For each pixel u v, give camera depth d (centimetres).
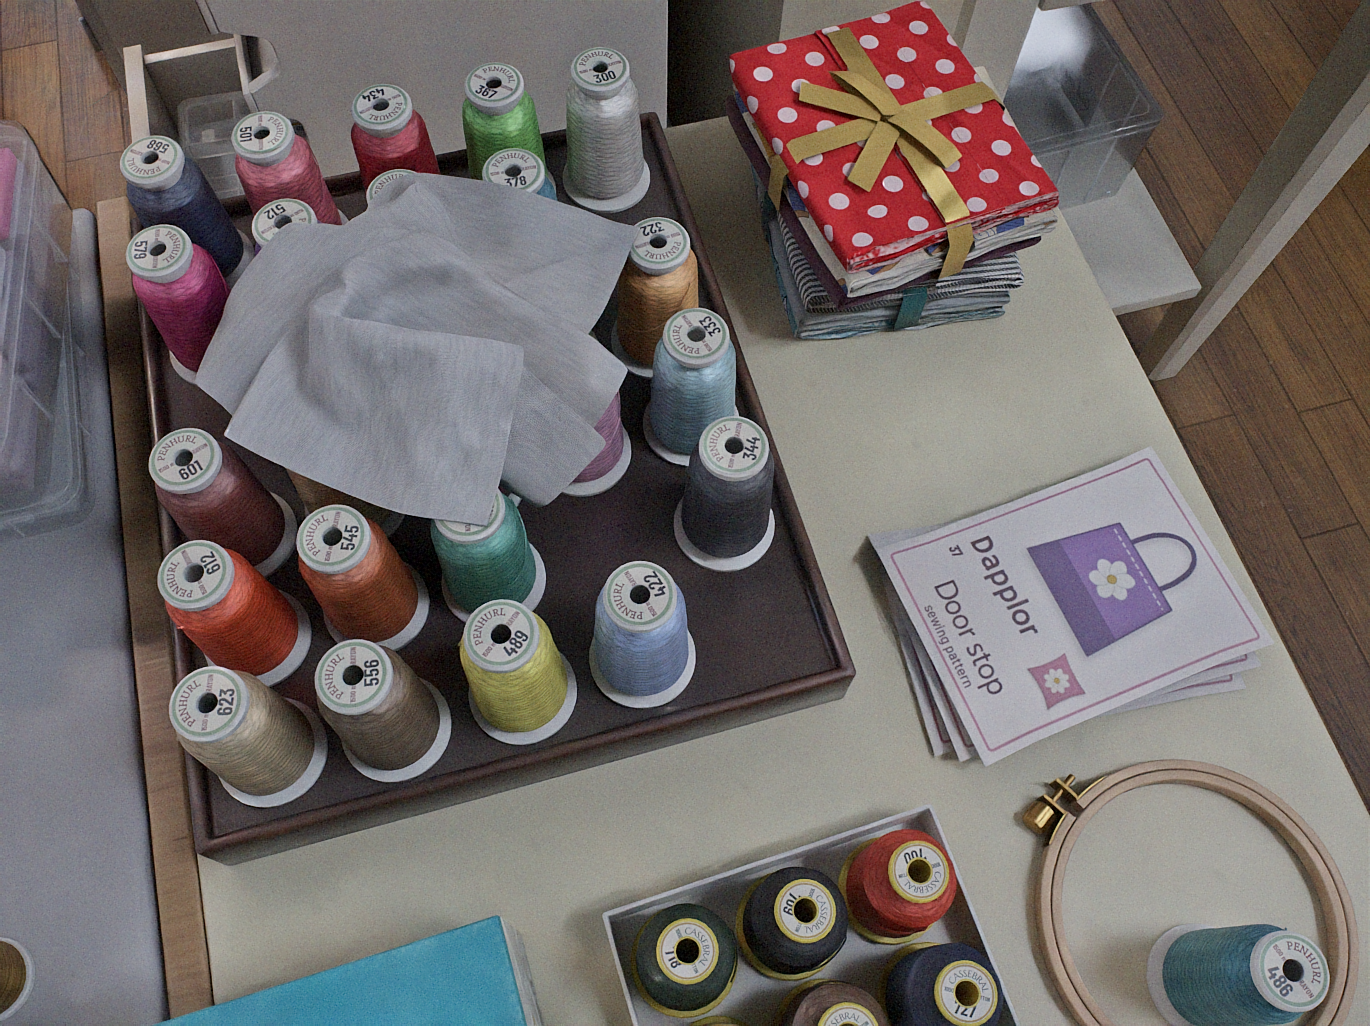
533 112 52.2
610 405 46.2
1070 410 56.4
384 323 43.7
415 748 43.7
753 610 48.7
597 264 46.9
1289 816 47.5
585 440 44.9
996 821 48.0
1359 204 159.7
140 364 56.2
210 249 52.3
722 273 59.2
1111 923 46.4
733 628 48.4
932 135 51.5
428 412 41.8
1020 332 58.2
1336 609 134.1
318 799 45.0
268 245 45.4
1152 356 144.3
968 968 39.5
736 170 62.1
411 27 61.1
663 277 47.9
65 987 44.3
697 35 88.5
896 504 54.0
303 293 45.0
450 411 42.0
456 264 43.7
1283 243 121.2
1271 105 167.1
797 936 39.8
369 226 45.8
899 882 40.6
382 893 46.2
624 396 52.9
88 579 51.4
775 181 53.2
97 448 54.2
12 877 46.0
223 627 41.7
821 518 53.6
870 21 55.4
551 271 46.4
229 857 45.0
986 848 47.5
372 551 42.5
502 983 38.6
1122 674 49.0
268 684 46.5
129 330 57.0
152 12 120.4
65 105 161.3
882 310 56.0
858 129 52.2
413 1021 38.0
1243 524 138.4
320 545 41.4
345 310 41.5
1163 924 46.4
